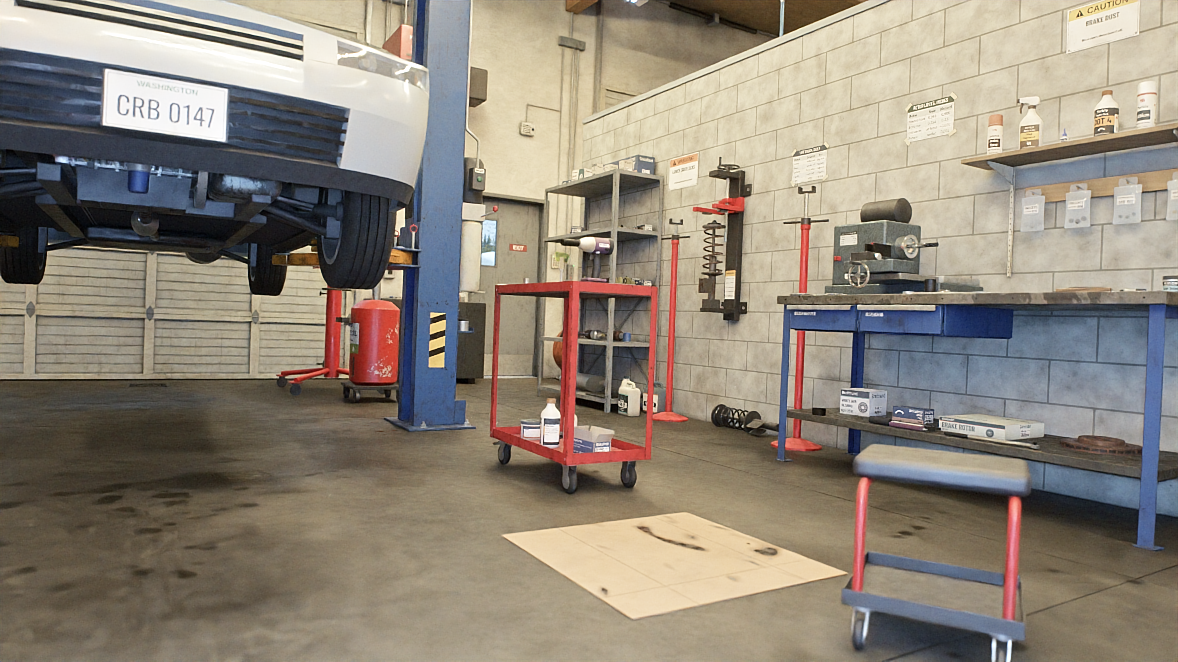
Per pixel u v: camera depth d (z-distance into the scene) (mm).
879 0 4280
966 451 3766
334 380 7639
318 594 1840
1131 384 3134
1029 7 3545
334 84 2370
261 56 2238
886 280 3507
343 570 2020
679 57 9997
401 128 2572
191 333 7069
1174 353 3001
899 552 2384
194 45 2139
